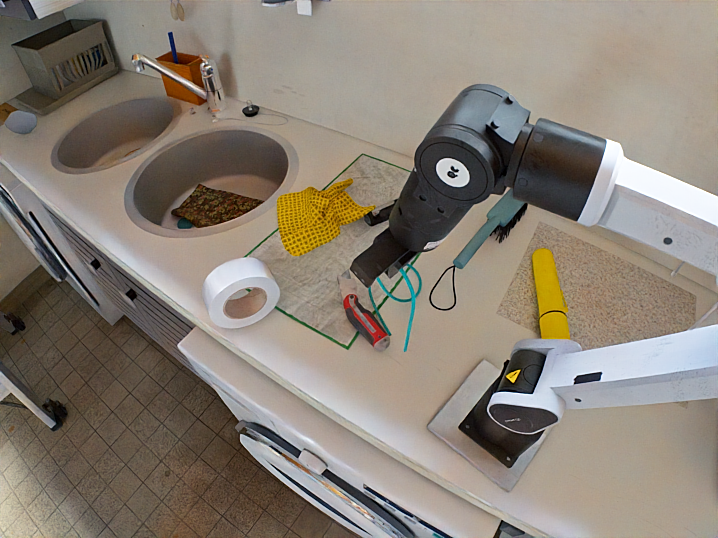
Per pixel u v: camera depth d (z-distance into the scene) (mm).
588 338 624
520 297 678
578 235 776
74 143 1096
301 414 607
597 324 641
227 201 1046
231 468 1313
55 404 1335
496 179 248
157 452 1334
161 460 1317
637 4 469
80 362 1551
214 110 1077
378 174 889
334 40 821
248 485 1278
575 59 584
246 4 868
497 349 616
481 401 508
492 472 490
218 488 1267
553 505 465
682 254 213
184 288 691
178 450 1344
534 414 386
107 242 765
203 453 1342
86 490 1219
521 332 635
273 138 984
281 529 1190
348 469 556
